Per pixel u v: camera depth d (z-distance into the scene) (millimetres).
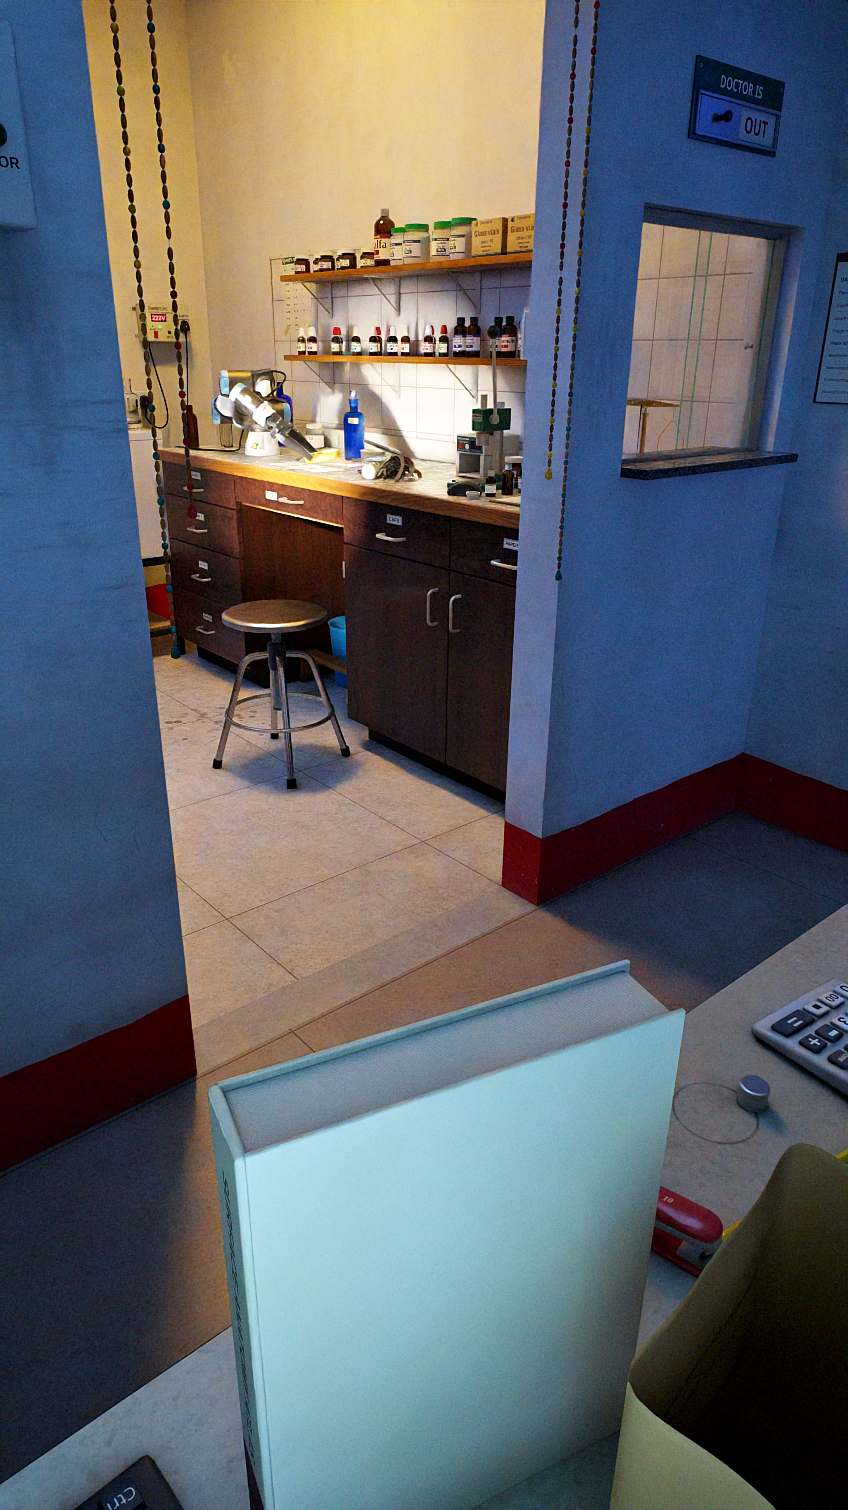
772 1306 418
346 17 3158
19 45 1079
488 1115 323
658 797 2470
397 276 3229
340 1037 1831
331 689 3699
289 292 3767
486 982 1993
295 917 2216
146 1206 1468
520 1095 327
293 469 3090
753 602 2475
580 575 1995
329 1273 318
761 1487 421
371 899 2290
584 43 1610
